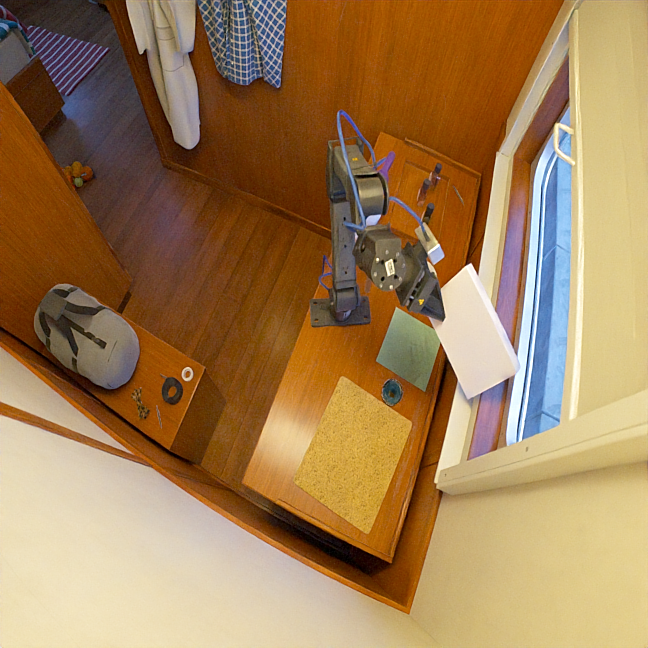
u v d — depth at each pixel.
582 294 0.384
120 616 0.151
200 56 1.516
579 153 0.474
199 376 1.394
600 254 0.367
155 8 1.279
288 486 0.919
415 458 0.952
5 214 1.076
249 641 0.209
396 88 1.275
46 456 0.298
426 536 0.692
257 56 1.348
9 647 0.101
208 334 1.947
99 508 0.273
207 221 2.203
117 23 1.521
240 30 1.233
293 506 0.902
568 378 0.356
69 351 1.171
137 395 1.341
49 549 0.164
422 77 1.193
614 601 0.236
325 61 1.311
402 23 1.074
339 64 1.297
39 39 2.902
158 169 2.344
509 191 0.911
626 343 0.286
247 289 2.053
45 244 1.280
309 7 1.159
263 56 1.309
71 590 0.145
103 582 0.170
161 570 0.238
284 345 1.949
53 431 0.393
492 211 0.914
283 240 2.178
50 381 0.752
